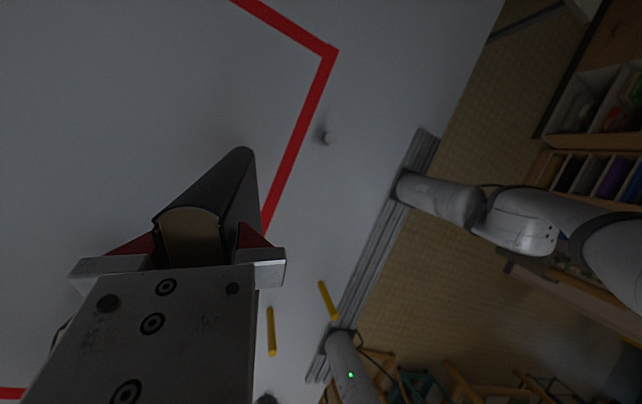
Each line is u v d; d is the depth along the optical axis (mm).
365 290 694
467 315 2290
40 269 462
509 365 2714
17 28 379
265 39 482
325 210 608
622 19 1655
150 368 69
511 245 342
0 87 389
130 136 454
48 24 388
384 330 2017
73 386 63
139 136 458
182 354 73
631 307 194
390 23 546
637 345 3264
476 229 393
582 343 3101
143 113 452
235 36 466
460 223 424
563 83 1911
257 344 641
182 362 72
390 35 553
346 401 516
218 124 493
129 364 69
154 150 471
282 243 595
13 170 417
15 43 382
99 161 449
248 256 120
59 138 425
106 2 402
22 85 396
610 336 3291
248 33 471
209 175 169
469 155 1846
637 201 1551
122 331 75
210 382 69
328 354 641
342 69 539
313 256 629
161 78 447
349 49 533
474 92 1726
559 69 1908
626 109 1662
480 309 2326
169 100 459
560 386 3204
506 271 2258
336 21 512
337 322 678
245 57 479
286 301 637
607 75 1712
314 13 496
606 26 1728
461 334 2331
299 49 504
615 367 3583
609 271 202
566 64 1917
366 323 1940
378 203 649
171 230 118
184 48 447
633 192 1514
